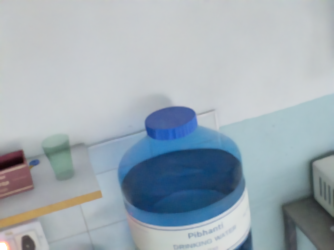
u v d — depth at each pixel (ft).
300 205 4.833
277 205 4.936
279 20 4.231
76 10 3.773
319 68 4.501
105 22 3.863
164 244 3.439
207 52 4.169
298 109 4.598
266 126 4.574
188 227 3.342
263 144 4.635
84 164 3.837
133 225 3.570
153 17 3.946
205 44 4.139
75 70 3.937
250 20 4.164
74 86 3.982
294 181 4.884
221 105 4.379
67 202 3.467
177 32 4.040
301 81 4.501
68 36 3.828
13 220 3.410
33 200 3.519
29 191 3.632
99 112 4.114
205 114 4.338
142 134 4.262
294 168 4.828
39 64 3.847
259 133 4.581
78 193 3.501
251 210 4.874
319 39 4.395
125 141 4.244
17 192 3.623
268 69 4.371
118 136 4.234
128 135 4.228
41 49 3.810
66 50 3.862
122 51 3.980
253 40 4.236
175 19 3.997
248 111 4.469
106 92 4.068
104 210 4.431
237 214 3.487
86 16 3.809
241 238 3.581
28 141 4.045
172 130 3.339
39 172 3.848
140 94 4.150
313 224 4.562
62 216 4.345
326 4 4.290
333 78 4.578
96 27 3.859
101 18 3.844
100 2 3.798
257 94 4.431
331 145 4.847
